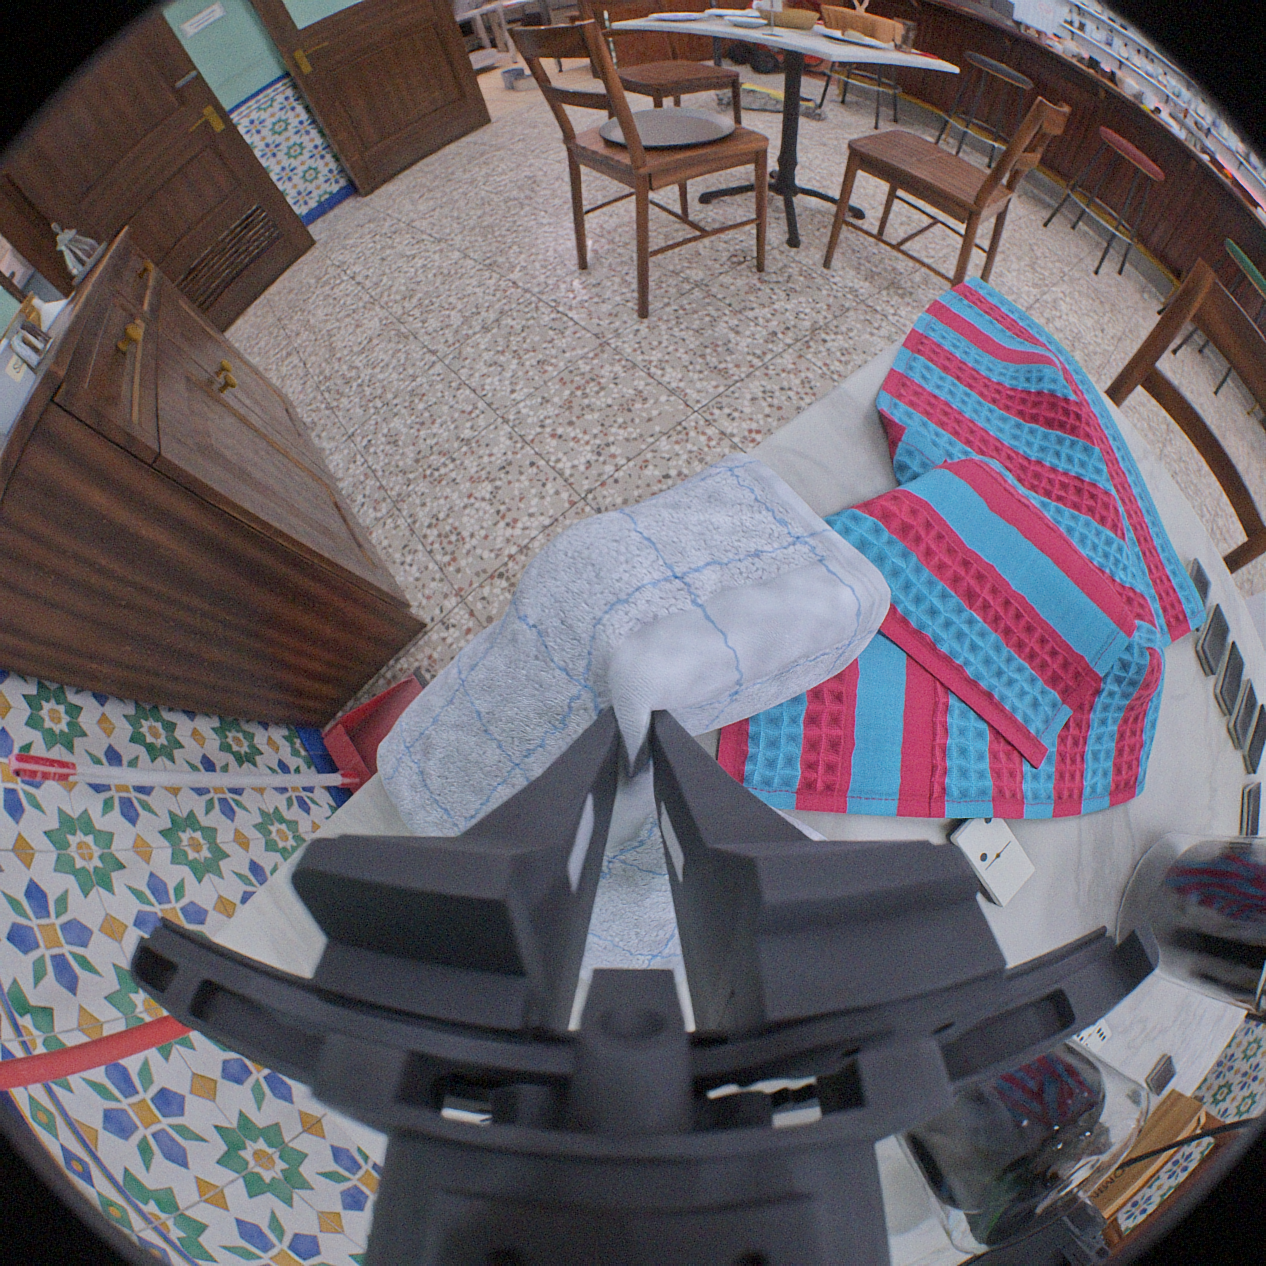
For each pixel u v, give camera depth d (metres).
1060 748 0.174
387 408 1.189
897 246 0.910
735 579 0.135
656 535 0.143
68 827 0.287
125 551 0.374
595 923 0.160
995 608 0.181
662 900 0.154
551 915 0.065
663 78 0.895
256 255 1.358
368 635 0.898
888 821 0.183
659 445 1.059
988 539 0.180
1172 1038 0.105
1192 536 0.182
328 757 0.970
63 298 0.752
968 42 0.627
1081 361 1.000
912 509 0.181
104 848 0.329
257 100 0.765
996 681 0.183
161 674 0.534
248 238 1.250
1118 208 0.883
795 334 1.094
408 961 0.052
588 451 1.076
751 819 0.076
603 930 0.161
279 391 1.060
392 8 0.638
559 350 1.157
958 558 0.184
